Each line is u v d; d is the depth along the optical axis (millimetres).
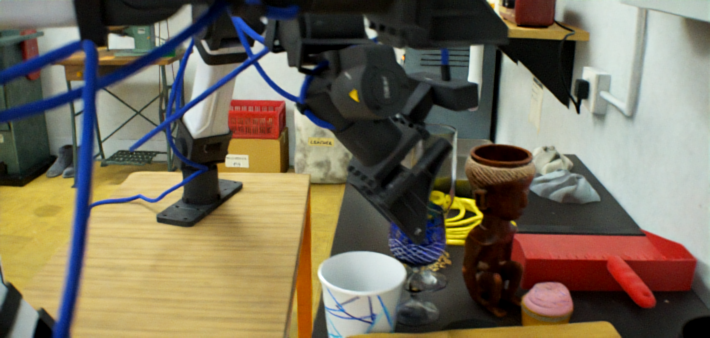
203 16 366
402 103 567
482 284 739
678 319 713
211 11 368
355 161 686
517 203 704
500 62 2499
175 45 358
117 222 974
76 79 3263
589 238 936
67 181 3574
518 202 704
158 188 1126
